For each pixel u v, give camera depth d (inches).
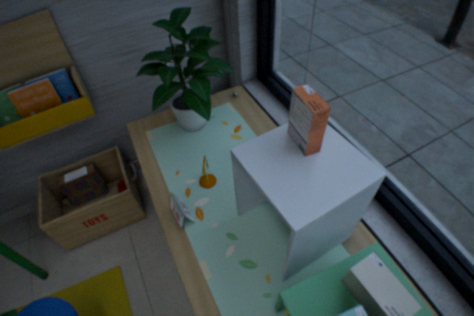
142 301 44.68
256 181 22.99
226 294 28.43
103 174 56.88
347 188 22.07
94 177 52.97
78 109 42.83
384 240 31.10
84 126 49.98
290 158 24.37
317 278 23.36
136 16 41.56
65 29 38.08
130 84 48.72
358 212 26.08
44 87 39.42
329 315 21.40
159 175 38.98
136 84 49.24
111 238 52.30
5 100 38.99
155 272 47.78
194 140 43.02
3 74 37.30
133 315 43.27
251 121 45.13
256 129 43.87
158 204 35.92
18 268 48.70
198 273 30.00
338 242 30.22
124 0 39.23
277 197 21.89
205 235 32.80
